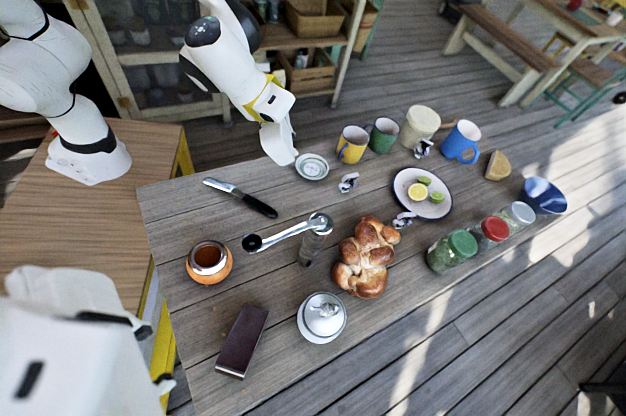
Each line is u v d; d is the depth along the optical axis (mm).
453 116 1147
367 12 1750
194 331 553
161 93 1555
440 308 1563
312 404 1203
